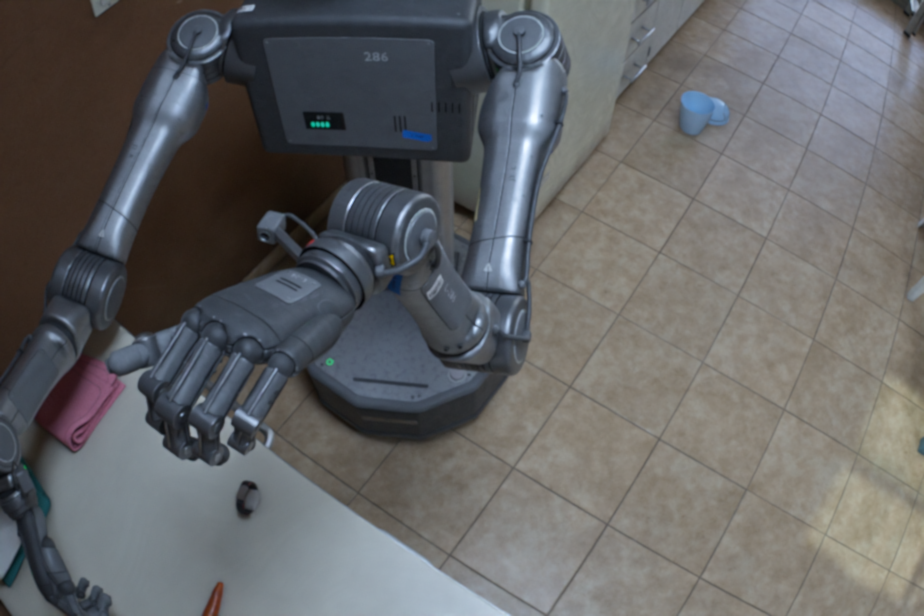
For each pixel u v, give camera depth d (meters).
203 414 0.417
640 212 2.328
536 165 0.913
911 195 2.454
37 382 0.727
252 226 1.978
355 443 1.869
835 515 1.749
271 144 1.122
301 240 2.238
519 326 0.848
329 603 0.827
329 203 2.265
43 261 1.314
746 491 1.802
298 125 1.078
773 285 2.178
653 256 2.229
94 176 1.344
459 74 0.966
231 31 0.951
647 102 2.643
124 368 0.422
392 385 1.682
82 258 0.853
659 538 1.734
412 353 1.731
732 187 2.409
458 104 1.019
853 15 3.258
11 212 1.157
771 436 1.892
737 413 1.931
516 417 1.920
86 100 1.207
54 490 0.880
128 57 1.247
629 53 2.342
